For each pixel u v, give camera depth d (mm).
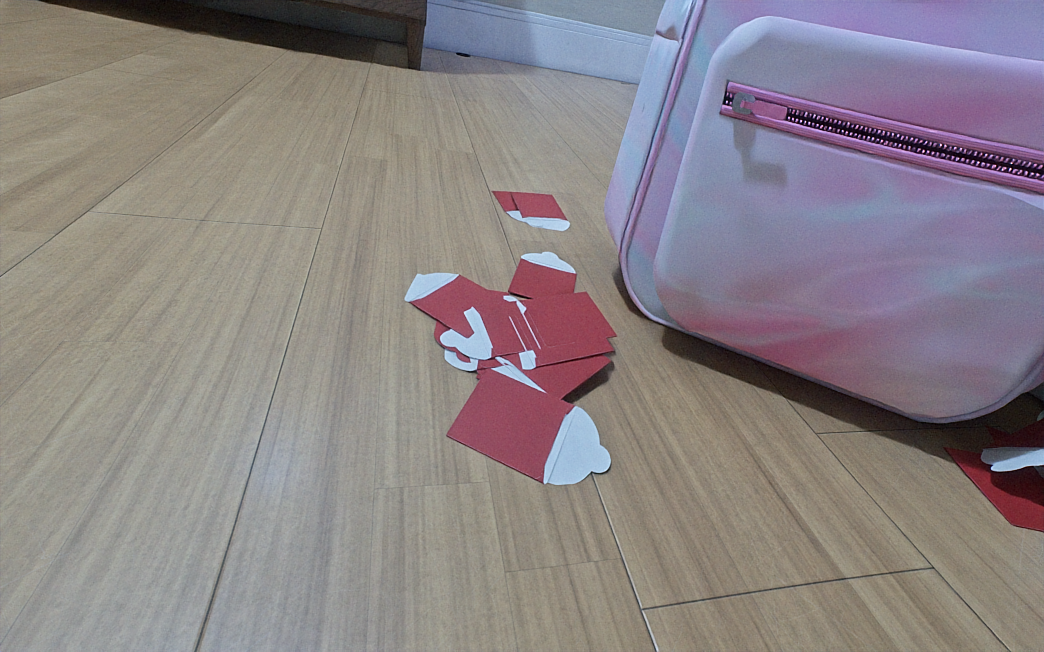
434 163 680
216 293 361
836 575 263
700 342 428
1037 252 290
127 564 206
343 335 349
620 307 452
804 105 303
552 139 904
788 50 295
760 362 419
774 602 243
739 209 337
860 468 334
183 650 185
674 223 361
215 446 257
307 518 235
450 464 276
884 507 309
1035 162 276
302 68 1010
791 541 275
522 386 327
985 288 303
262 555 217
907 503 316
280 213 480
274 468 253
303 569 216
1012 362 316
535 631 212
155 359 299
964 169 287
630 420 332
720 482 301
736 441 334
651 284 428
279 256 417
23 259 354
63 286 338
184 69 836
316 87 905
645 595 234
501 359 351
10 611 188
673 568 248
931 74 277
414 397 313
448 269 451
